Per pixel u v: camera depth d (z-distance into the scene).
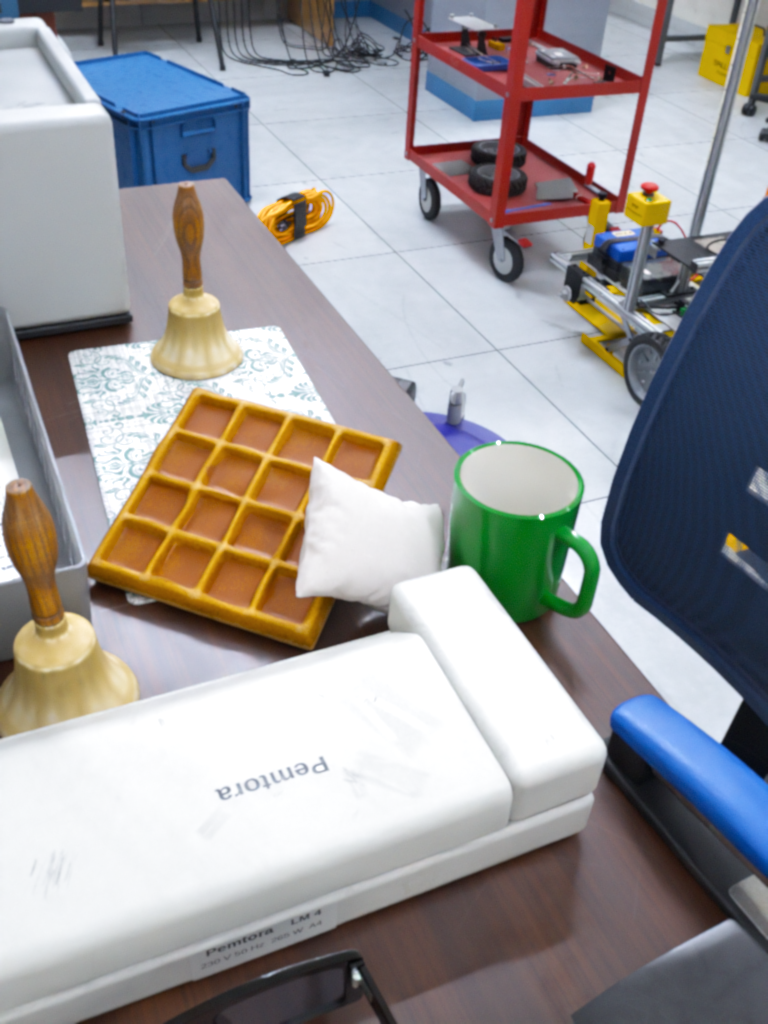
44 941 0.398
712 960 0.409
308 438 0.705
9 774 0.454
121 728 0.478
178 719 0.485
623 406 2.303
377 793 0.462
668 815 0.536
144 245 1.080
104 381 0.857
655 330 2.187
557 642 0.645
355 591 0.603
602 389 2.358
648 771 0.543
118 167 2.928
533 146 3.131
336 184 3.292
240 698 0.497
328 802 0.456
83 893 0.414
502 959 0.476
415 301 2.658
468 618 0.550
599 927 0.491
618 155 3.691
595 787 0.504
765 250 0.829
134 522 0.668
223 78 4.180
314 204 2.955
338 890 0.462
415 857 0.467
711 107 4.270
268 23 4.981
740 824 0.476
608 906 0.501
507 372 2.394
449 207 3.190
